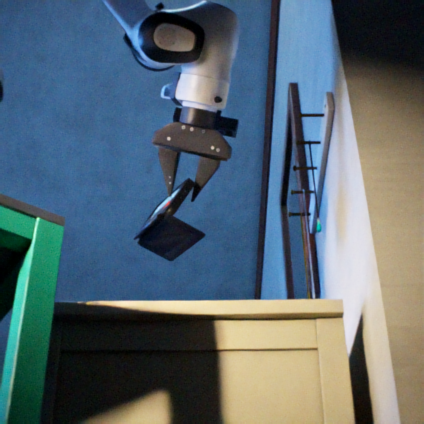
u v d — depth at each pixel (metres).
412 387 0.953
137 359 1.130
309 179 1.839
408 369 0.969
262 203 3.395
